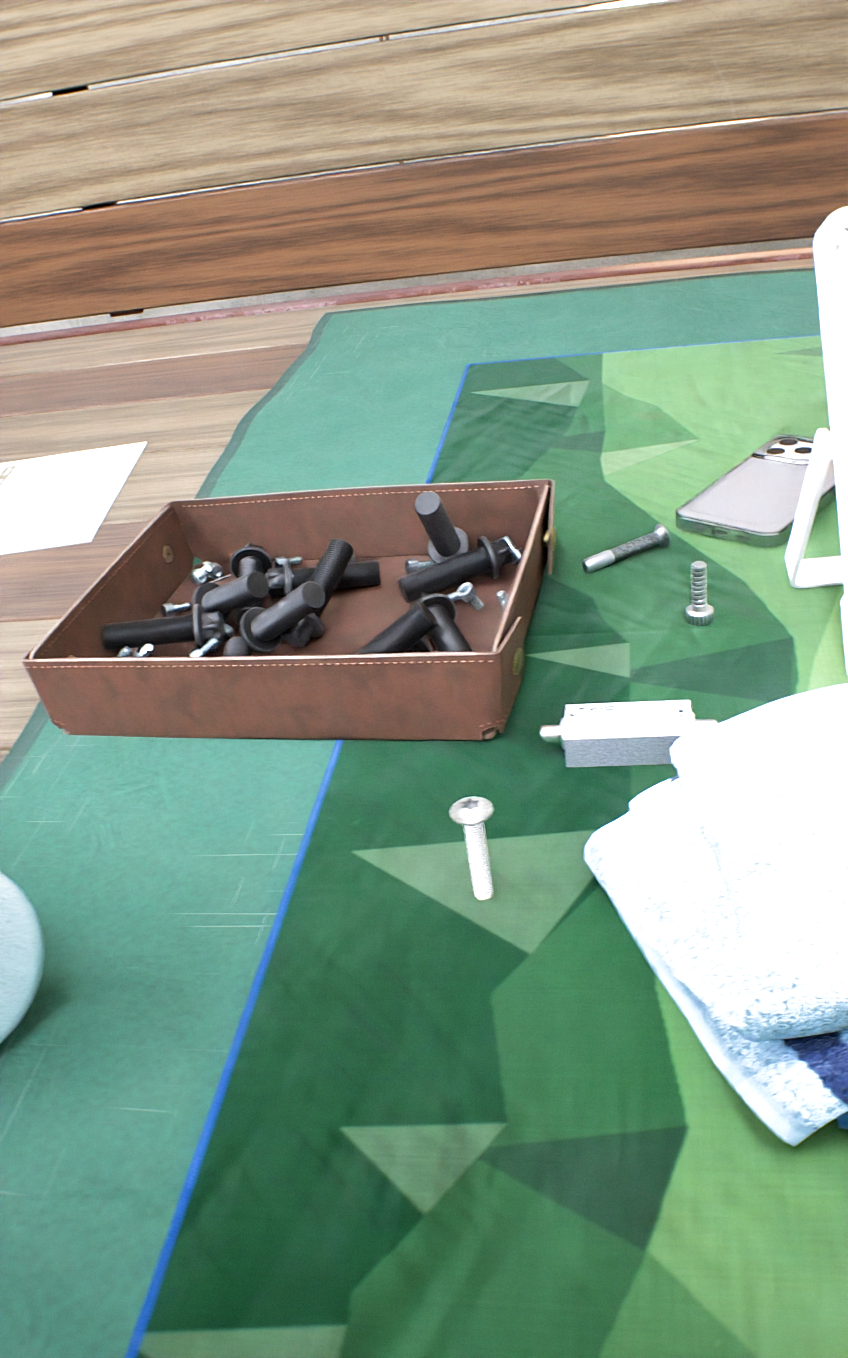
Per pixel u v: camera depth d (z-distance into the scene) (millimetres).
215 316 1423
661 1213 355
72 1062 443
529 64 1223
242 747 611
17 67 1302
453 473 882
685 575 695
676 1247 344
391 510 752
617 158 1260
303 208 1342
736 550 713
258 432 1030
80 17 1263
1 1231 383
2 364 1398
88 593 684
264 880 519
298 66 1259
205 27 1251
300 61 1256
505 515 733
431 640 666
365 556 773
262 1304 348
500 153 1279
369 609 710
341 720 594
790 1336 316
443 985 449
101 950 494
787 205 1258
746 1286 331
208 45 1260
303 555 784
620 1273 340
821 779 434
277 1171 388
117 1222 381
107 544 871
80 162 1351
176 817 568
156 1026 453
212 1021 452
